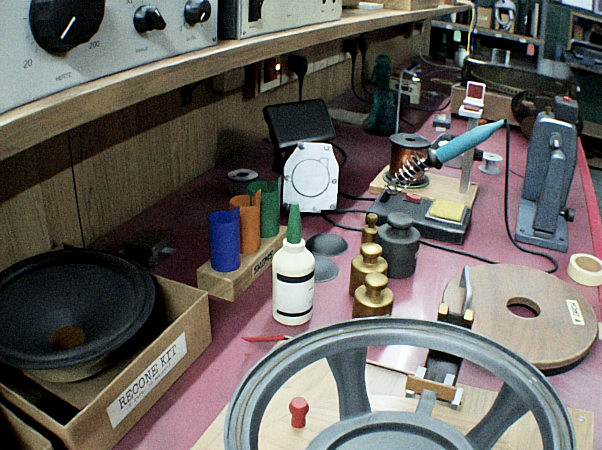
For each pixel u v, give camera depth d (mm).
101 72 343
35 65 284
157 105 791
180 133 867
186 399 468
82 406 438
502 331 537
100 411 380
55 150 613
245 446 265
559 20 3867
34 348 424
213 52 436
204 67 429
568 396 469
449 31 4089
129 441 413
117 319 464
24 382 452
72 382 464
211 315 587
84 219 694
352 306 613
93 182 696
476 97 835
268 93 1126
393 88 1515
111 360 463
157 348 447
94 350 400
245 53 484
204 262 687
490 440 313
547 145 821
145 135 782
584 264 697
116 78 341
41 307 489
